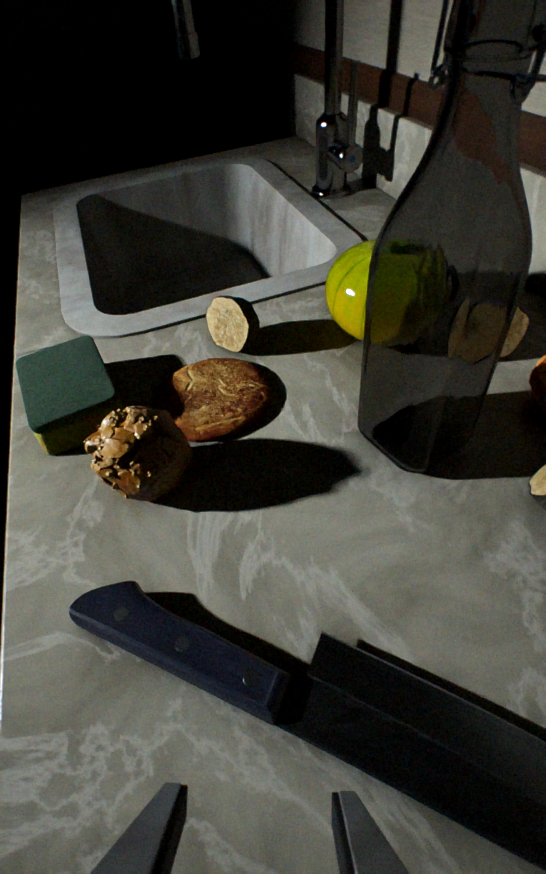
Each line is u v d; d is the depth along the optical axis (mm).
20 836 199
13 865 193
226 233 820
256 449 337
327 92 565
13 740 224
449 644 237
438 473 309
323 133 587
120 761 215
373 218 581
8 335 2000
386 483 307
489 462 312
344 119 580
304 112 784
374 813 195
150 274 816
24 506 320
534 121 405
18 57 1582
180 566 279
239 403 358
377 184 641
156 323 454
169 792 132
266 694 214
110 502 316
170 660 228
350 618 250
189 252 818
